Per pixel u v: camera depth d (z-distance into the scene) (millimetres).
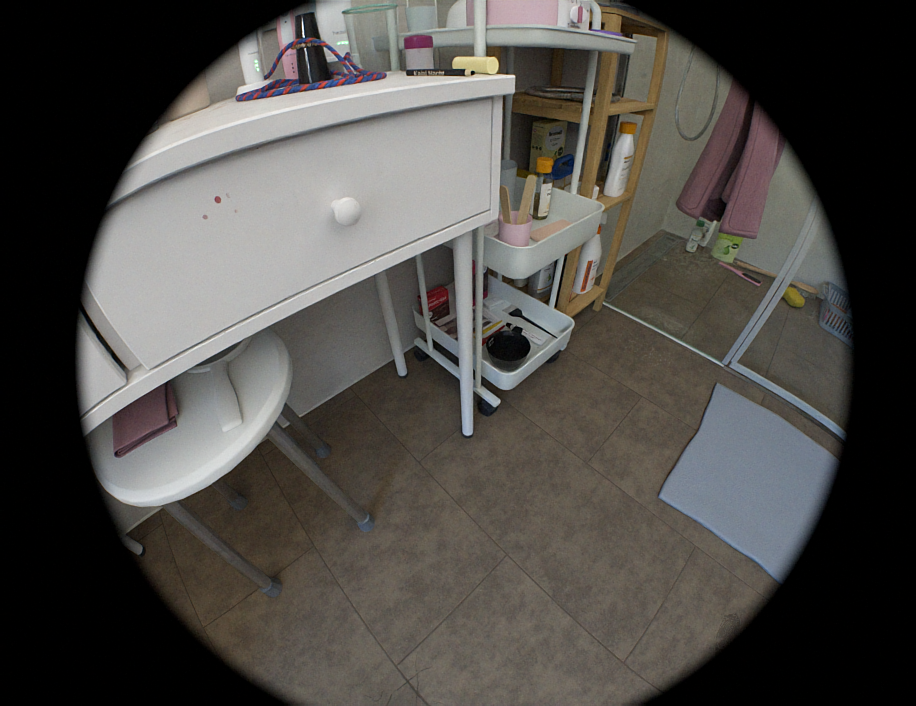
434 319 1013
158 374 264
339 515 755
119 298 214
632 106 700
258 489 796
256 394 421
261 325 314
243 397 418
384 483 809
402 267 936
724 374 1020
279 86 420
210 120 243
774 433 851
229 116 239
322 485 572
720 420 891
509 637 585
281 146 246
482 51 394
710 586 616
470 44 410
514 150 994
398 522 744
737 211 657
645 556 673
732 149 612
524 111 759
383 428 918
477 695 517
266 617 601
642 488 780
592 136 677
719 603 589
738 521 698
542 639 580
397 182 337
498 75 344
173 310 250
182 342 267
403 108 286
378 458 856
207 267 254
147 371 259
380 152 307
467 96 322
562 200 753
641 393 979
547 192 722
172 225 220
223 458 359
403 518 750
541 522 737
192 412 403
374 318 961
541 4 346
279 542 709
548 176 932
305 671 536
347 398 992
